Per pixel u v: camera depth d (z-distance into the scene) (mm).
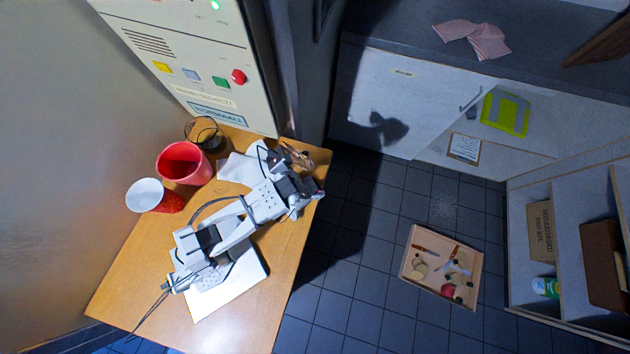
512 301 1161
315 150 613
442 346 1180
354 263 1321
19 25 276
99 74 374
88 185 407
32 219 342
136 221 536
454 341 1189
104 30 363
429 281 1291
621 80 707
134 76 432
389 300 1254
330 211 1432
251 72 351
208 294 465
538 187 1239
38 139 323
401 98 975
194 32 308
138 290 479
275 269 501
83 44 342
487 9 822
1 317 339
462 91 848
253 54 317
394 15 798
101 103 390
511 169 1342
